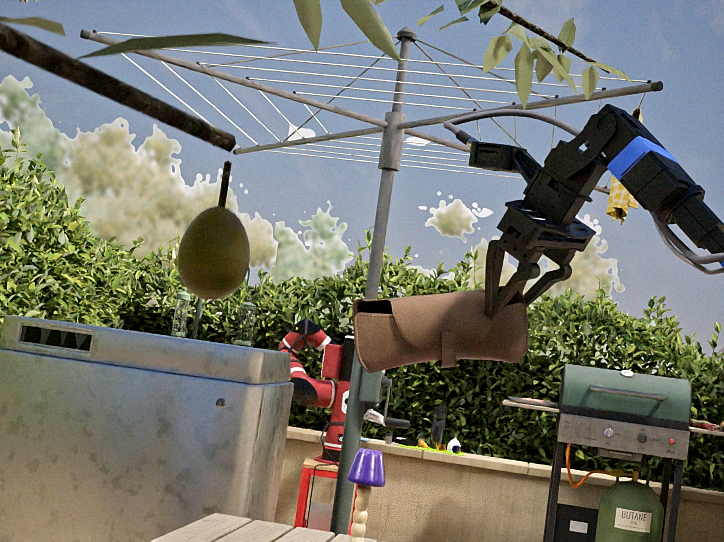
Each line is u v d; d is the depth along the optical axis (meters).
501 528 5.449
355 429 3.431
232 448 2.725
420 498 5.527
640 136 0.948
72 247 5.257
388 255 6.524
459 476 5.508
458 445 5.574
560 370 5.850
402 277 6.114
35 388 2.758
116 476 2.710
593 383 4.956
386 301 1.038
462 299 1.046
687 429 4.839
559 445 4.924
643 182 0.938
